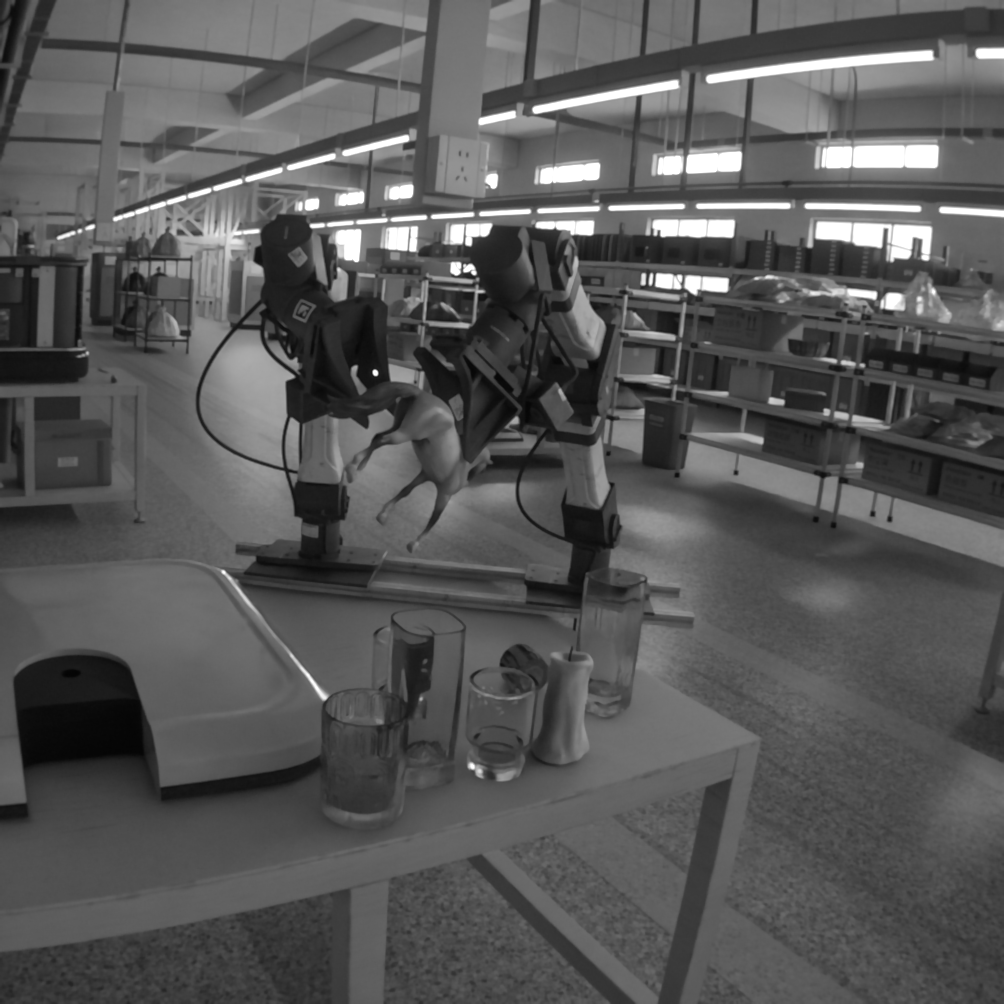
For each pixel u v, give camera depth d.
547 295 0.996
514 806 0.857
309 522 1.444
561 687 0.931
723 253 10.431
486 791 0.880
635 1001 1.186
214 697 0.878
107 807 0.773
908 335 8.345
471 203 1.384
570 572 1.455
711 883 1.061
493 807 0.852
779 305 5.163
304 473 1.388
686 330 11.236
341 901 0.793
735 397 5.715
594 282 6.668
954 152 10.416
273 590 1.396
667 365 11.335
